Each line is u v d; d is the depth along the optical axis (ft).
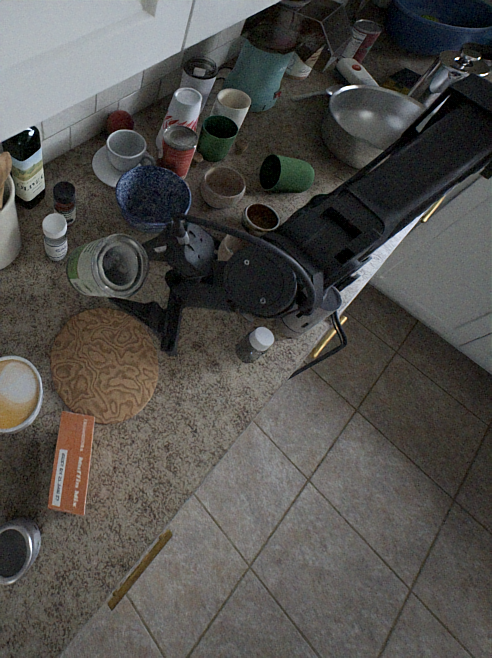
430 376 4.896
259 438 4.448
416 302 4.925
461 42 3.682
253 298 1.158
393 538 3.925
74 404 1.938
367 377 4.877
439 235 4.342
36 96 0.988
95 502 1.726
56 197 2.377
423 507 4.083
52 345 2.148
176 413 1.950
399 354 5.063
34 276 2.407
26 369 1.890
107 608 3.586
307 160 3.072
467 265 4.265
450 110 1.440
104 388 1.986
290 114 3.422
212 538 3.902
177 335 1.426
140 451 1.847
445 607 3.627
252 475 4.230
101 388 1.986
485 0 4.572
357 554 3.846
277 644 3.465
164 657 3.409
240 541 3.892
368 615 3.586
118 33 1.040
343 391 4.772
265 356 2.130
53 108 1.059
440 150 1.283
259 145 3.170
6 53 0.878
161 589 3.670
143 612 3.574
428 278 4.673
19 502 1.721
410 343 5.150
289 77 3.728
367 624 3.551
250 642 3.470
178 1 1.119
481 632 3.532
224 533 3.930
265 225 2.605
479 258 4.140
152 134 3.232
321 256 1.266
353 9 4.663
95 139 3.184
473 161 1.248
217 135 3.074
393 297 5.134
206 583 3.700
